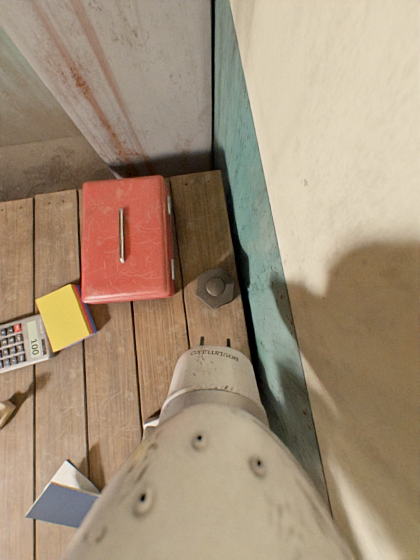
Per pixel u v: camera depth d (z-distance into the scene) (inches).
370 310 3.85
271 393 12.88
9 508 13.61
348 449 5.24
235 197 15.78
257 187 9.72
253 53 7.96
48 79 15.77
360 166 3.61
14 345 14.63
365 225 3.69
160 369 14.81
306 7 4.46
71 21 12.93
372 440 4.30
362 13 3.17
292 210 6.50
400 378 3.41
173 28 13.91
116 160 24.80
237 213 15.89
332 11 3.75
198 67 16.37
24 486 13.80
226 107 14.38
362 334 4.15
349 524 5.71
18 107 43.89
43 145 52.27
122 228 12.78
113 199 13.39
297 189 5.99
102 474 13.79
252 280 13.82
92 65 15.29
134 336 15.27
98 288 12.49
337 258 4.61
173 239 16.33
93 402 14.51
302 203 5.82
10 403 14.33
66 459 13.98
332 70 3.96
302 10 4.61
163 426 2.26
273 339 10.66
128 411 14.37
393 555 4.15
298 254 6.52
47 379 14.82
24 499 13.68
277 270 8.55
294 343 7.80
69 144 52.16
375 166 3.32
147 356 14.97
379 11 2.90
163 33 14.09
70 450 14.06
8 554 13.21
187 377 5.30
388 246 3.28
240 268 18.19
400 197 2.98
